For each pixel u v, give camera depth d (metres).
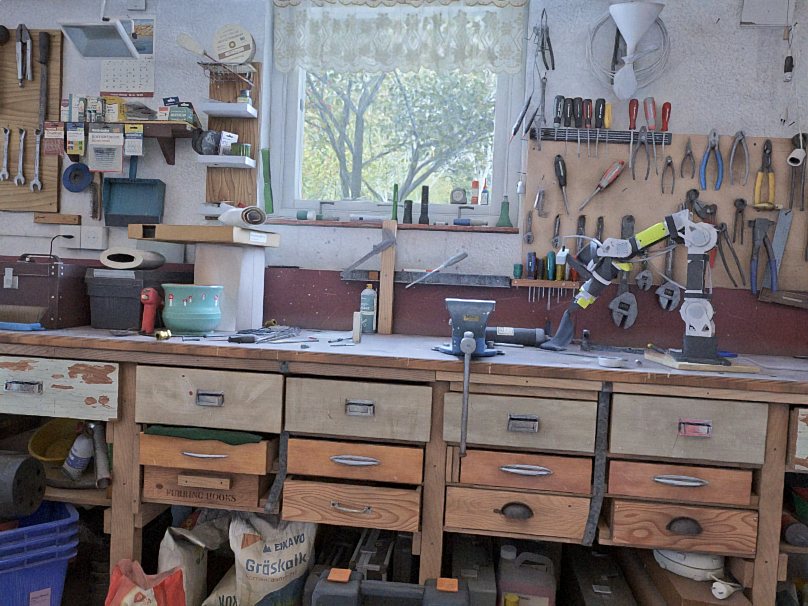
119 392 1.590
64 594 1.888
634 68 1.965
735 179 1.921
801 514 1.583
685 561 1.505
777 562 1.428
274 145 2.198
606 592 1.558
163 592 1.469
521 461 1.485
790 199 1.891
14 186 2.203
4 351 1.608
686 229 1.553
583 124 1.989
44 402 1.607
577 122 1.946
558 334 1.791
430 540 1.522
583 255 1.718
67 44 2.186
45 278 1.723
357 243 2.090
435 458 1.513
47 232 2.221
